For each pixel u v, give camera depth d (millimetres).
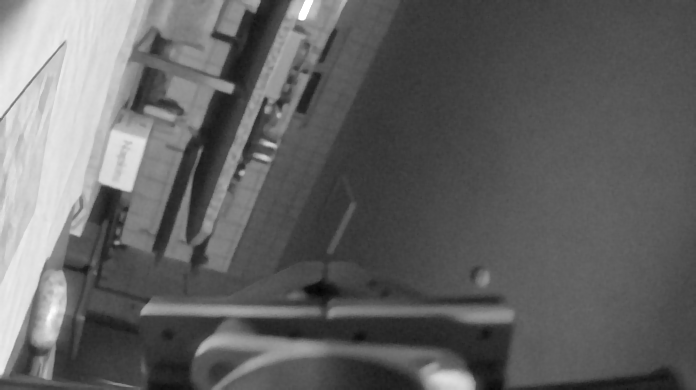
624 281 2282
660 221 2185
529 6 3590
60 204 567
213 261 4272
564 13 3204
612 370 2186
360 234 5128
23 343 525
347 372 92
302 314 125
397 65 5509
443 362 108
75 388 120
